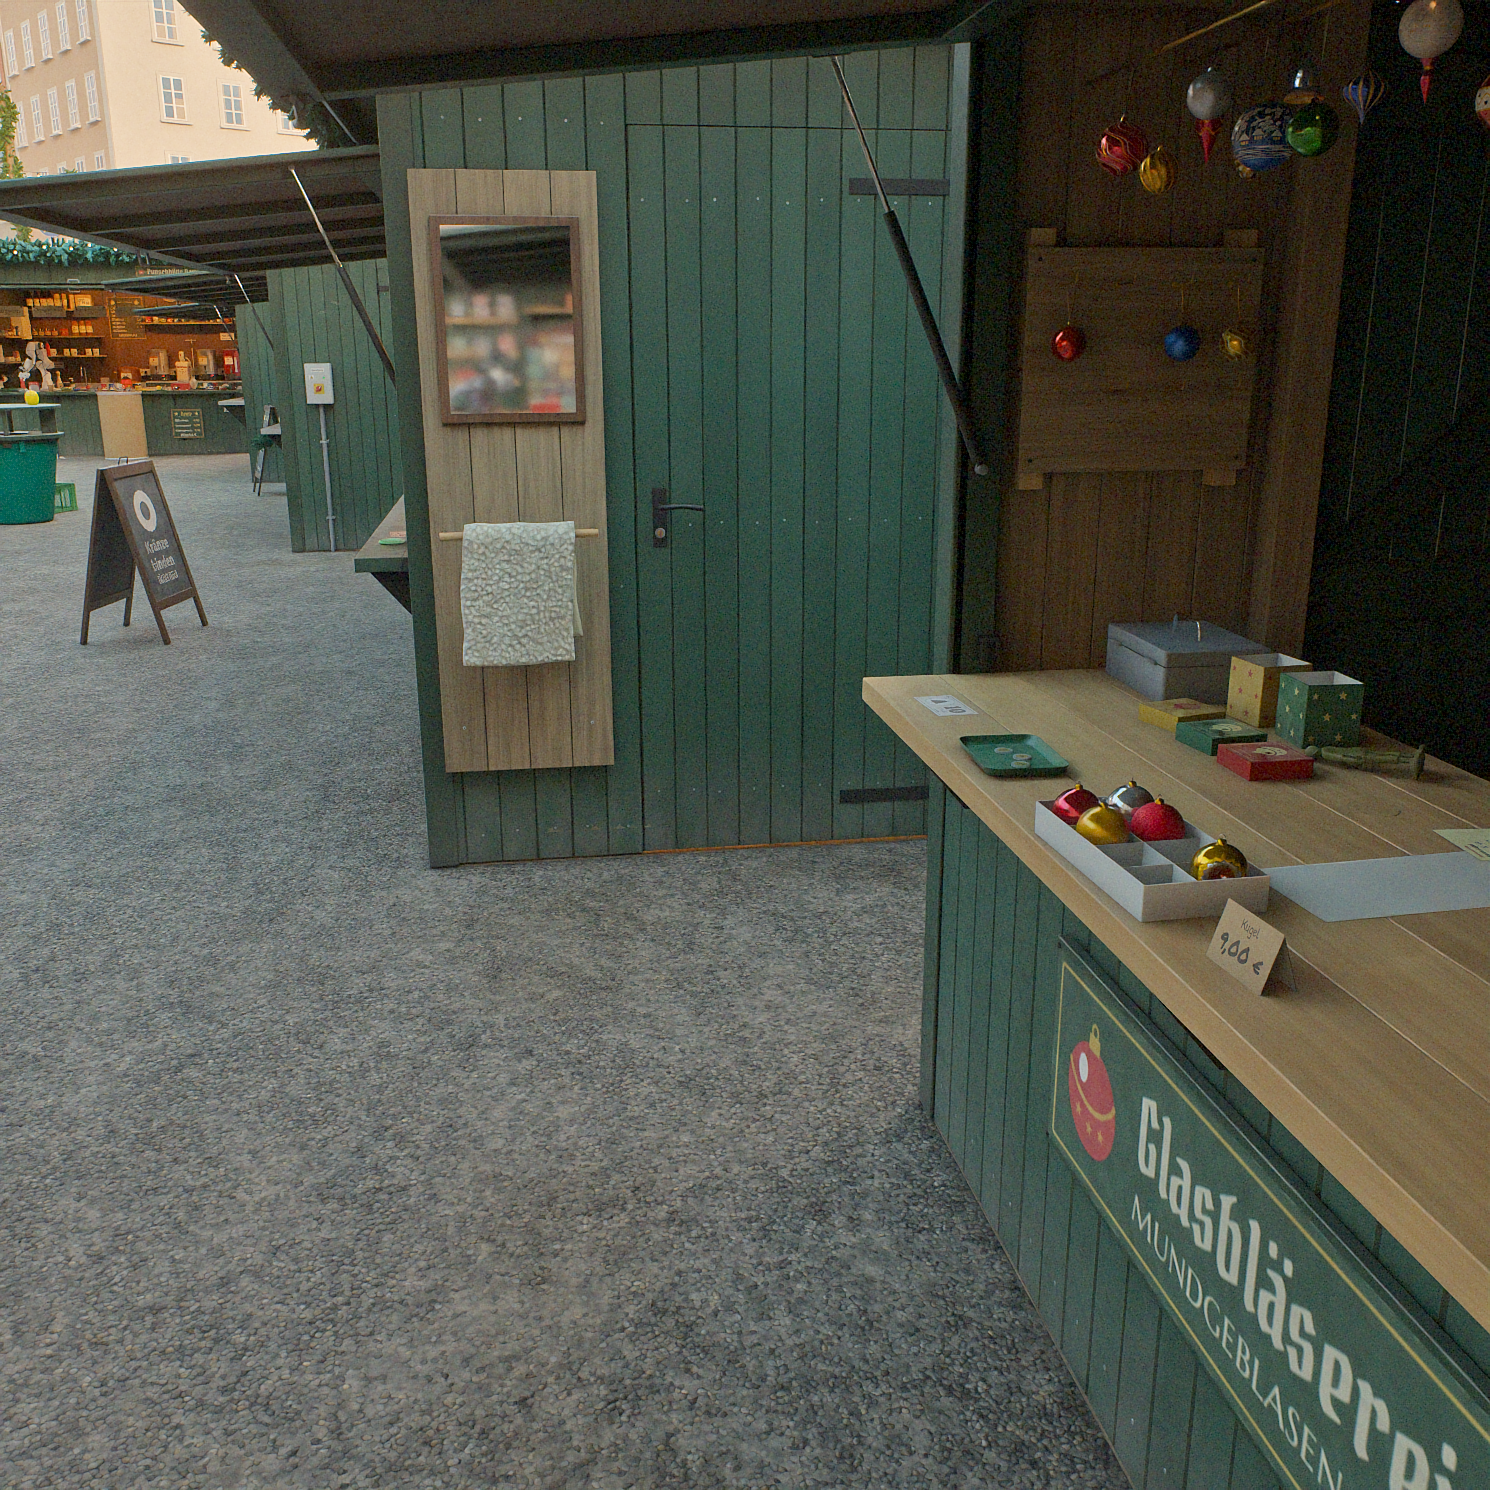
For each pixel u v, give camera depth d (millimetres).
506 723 3967
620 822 4138
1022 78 2293
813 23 2067
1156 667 2272
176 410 19971
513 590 3744
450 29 1853
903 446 3968
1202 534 2556
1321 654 2660
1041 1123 2137
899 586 4078
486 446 3754
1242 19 2323
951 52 3701
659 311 3764
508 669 3927
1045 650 2570
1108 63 2307
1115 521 2524
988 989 2360
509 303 3649
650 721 4069
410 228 3608
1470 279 2505
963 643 2481
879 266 3821
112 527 7239
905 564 4059
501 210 3602
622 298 3740
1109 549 2536
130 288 10294
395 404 10269
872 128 3726
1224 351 2361
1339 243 2380
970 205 2279
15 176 23210
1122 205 2374
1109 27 2292
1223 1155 1516
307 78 1876
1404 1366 1208
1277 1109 1127
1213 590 2589
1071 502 2501
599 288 3691
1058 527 2510
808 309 3823
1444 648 2696
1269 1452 1447
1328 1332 1325
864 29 2080
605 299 3734
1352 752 1920
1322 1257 1329
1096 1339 1957
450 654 3890
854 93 3692
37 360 21382
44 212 3990
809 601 4045
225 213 4394
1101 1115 1847
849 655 4107
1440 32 1404
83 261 19286
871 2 1978
